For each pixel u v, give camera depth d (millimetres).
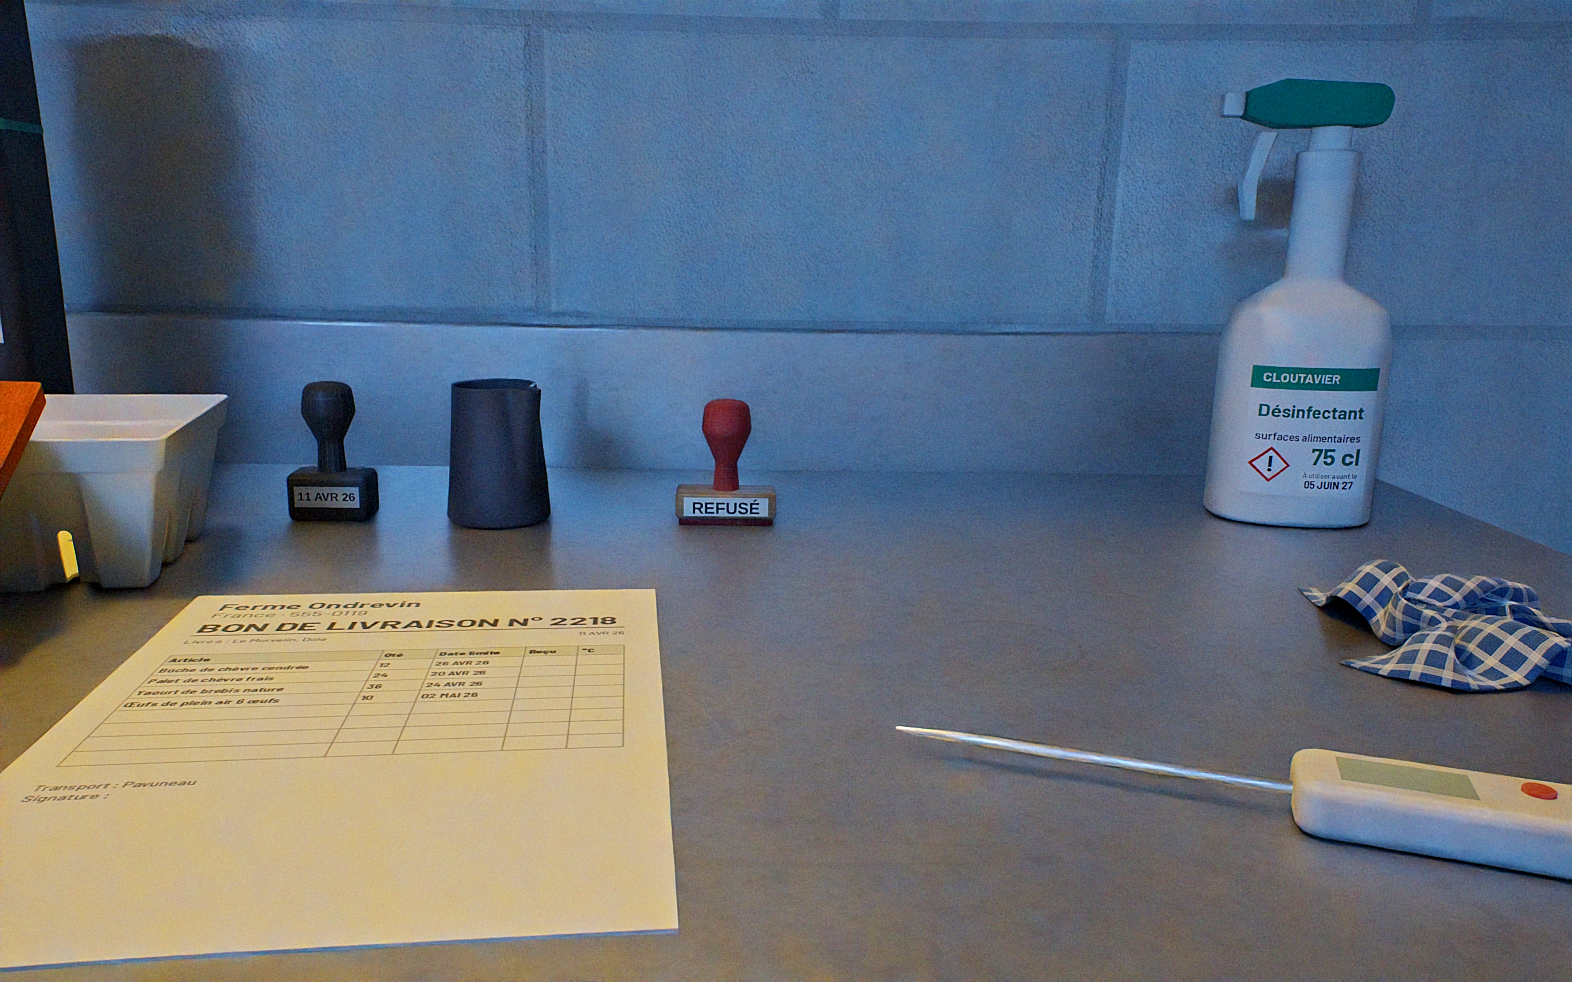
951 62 875
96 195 877
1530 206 911
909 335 892
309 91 866
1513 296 925
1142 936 332
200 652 521
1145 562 685
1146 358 902
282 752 428
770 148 884
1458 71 889
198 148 872
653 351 889
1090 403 908
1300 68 885
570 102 873
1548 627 578
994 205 898
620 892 344
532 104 872
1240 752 446
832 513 782
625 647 533
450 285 898
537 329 883
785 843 374
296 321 877
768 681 501
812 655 531
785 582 634
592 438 901
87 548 597
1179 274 913
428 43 861
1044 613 594
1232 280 916
